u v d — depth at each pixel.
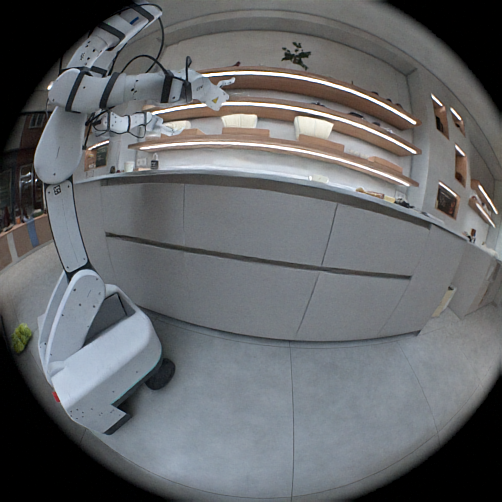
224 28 0.636
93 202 0.626
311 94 0.988
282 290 0.709
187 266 0.705
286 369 0.713
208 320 0.821
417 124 0.736
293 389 0.596
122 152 1.102
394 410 0.343
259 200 0.581
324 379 0.644
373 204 0.588
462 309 0.840
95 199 0.618
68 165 0.179
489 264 0.521
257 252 0.653
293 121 1.126
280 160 1.270
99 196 0.611
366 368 0.672
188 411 0.414
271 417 0.449
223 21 0.515
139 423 0.259
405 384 0.474
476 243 1.314
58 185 0.185
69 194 0.229
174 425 0.325
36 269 0.643
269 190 0.610
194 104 0.878
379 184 1.244
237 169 1.311
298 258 0.649
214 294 0.748
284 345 0.874
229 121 1.004
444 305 0.940
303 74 0.729
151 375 0.408
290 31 0.669
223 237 0.641
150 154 1.292
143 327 0.448
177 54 0.819
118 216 0.644
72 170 0.196
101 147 1.183
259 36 0.742
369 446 0.197
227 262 0.680
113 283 0.823
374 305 0.716
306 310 0.744
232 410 0.468
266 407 0.499
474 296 0.690
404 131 1.006
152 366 0.414
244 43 0.796
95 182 0.582
